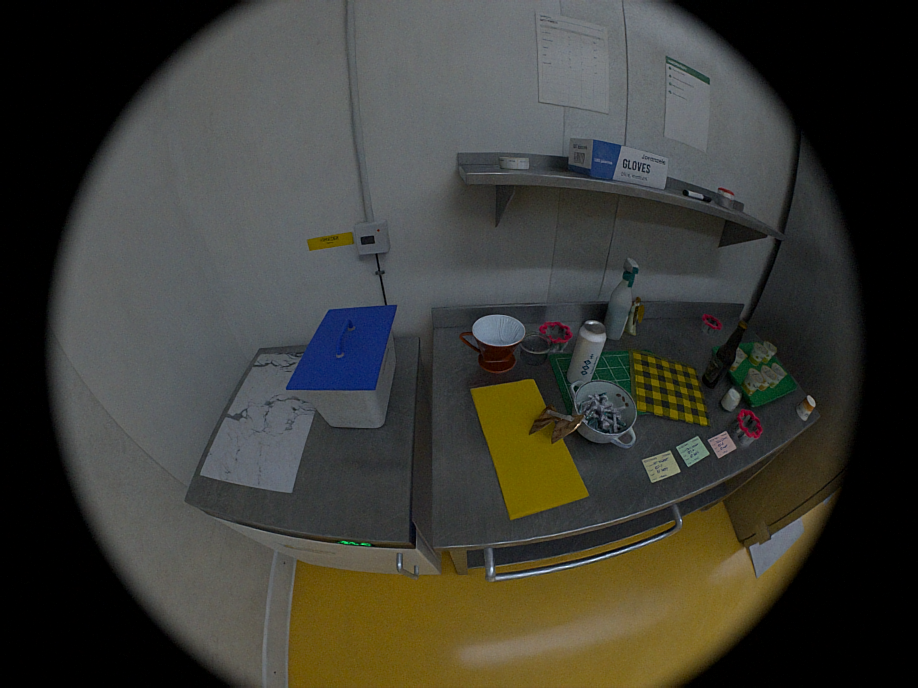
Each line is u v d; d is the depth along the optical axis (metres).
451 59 0.467
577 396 0.607
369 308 0.753
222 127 0.479
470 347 0.753
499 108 0.561
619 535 0.885
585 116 0.560
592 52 0.423
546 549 0.894
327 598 0.888
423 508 0.711
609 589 0.868
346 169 0.645
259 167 0.594
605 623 0.738
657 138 0.571
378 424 0.653
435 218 0.759
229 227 0.692
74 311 0.232
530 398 0.676
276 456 0.589
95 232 0.262
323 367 0.578
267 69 0.402
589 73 0.469
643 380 0.688
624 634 0.667
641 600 0.779
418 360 0.859
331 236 0.766
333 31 0.369
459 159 0.643
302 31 0.347
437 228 0.779
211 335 0.795
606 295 0.943
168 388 0.572
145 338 0.489
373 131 0.585
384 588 0.959
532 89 0.521
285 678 0.488
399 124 0.580
